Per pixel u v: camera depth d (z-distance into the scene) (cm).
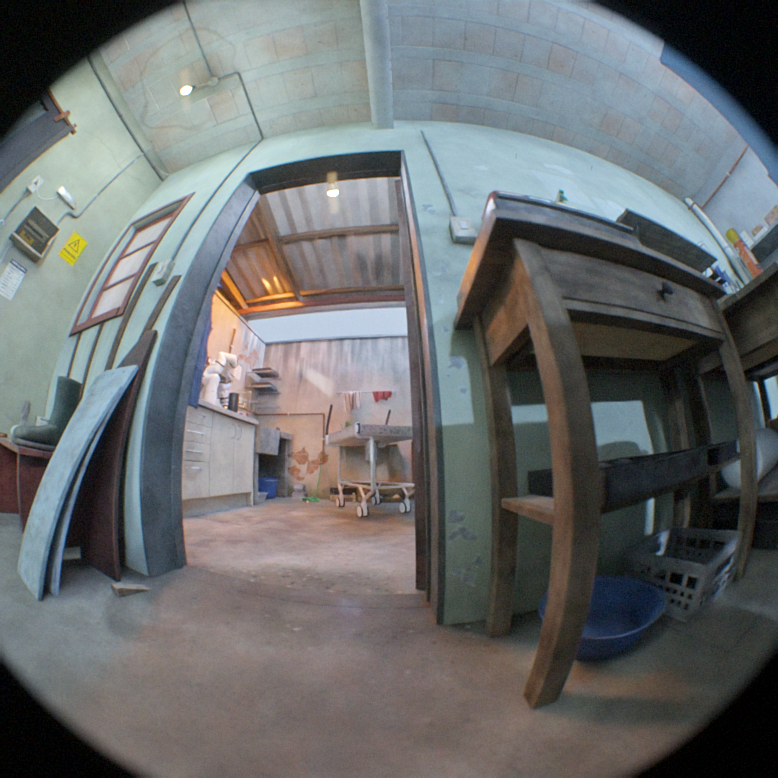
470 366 66.1
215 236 93.5
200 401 164.9
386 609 59.0
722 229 79.6
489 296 52.4
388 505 268.8
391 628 48.8
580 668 21.0
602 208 87.8
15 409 49.0
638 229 68.8
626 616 29.7
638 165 102.2
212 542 104.3
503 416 53.3
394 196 195.6
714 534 27.8
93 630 16.6
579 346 50.5
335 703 21.8
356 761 8.8
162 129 79.0
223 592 57.9
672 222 92.0
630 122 62.0
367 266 280.0
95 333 79.4
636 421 59.7
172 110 65.5
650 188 107.1
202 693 16.3
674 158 68.5
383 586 75.2
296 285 286.3
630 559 41.8
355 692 25.2
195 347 92.2
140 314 78.5
